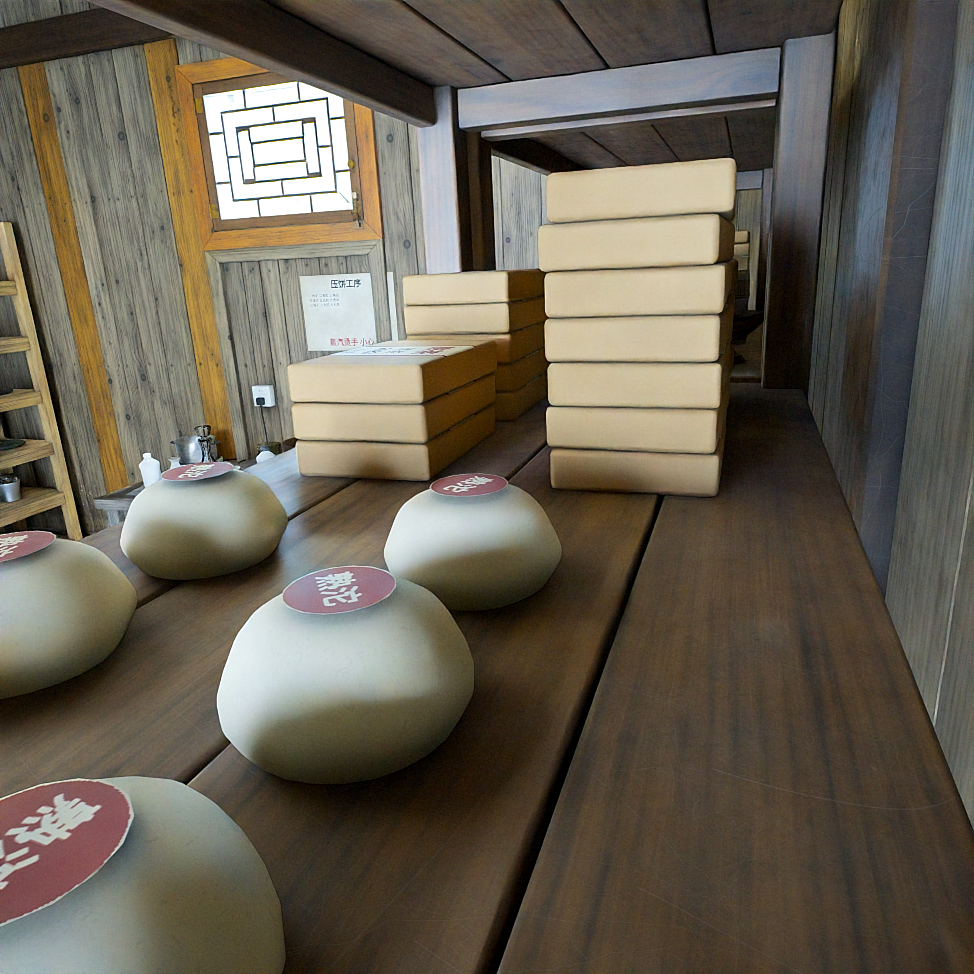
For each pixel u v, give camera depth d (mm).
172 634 291
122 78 2957
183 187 3016
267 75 2736
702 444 412
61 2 2945
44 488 3657
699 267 390
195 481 352
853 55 822
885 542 487
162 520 335
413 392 461
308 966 148
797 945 148
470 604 295
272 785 202
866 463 477
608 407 428
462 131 802
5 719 239
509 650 266
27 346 3361
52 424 3498
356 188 2753
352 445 489
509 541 293
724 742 210
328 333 2996
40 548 264
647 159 1415
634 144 1222
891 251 438
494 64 694
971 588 314
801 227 700
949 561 352
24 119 3167
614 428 427
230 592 327
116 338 3357
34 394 3406
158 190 3056
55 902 116
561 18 573
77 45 2945
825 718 219
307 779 199
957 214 371
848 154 824
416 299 647
